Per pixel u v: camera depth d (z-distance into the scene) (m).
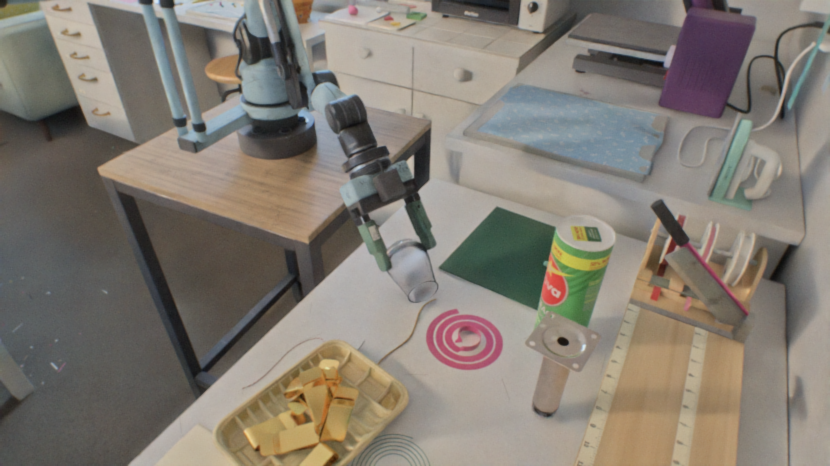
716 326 0.694
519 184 0.979
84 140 2.672
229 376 0.622
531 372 0.639
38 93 2.489
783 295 0.760
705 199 0.836
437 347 0.667
